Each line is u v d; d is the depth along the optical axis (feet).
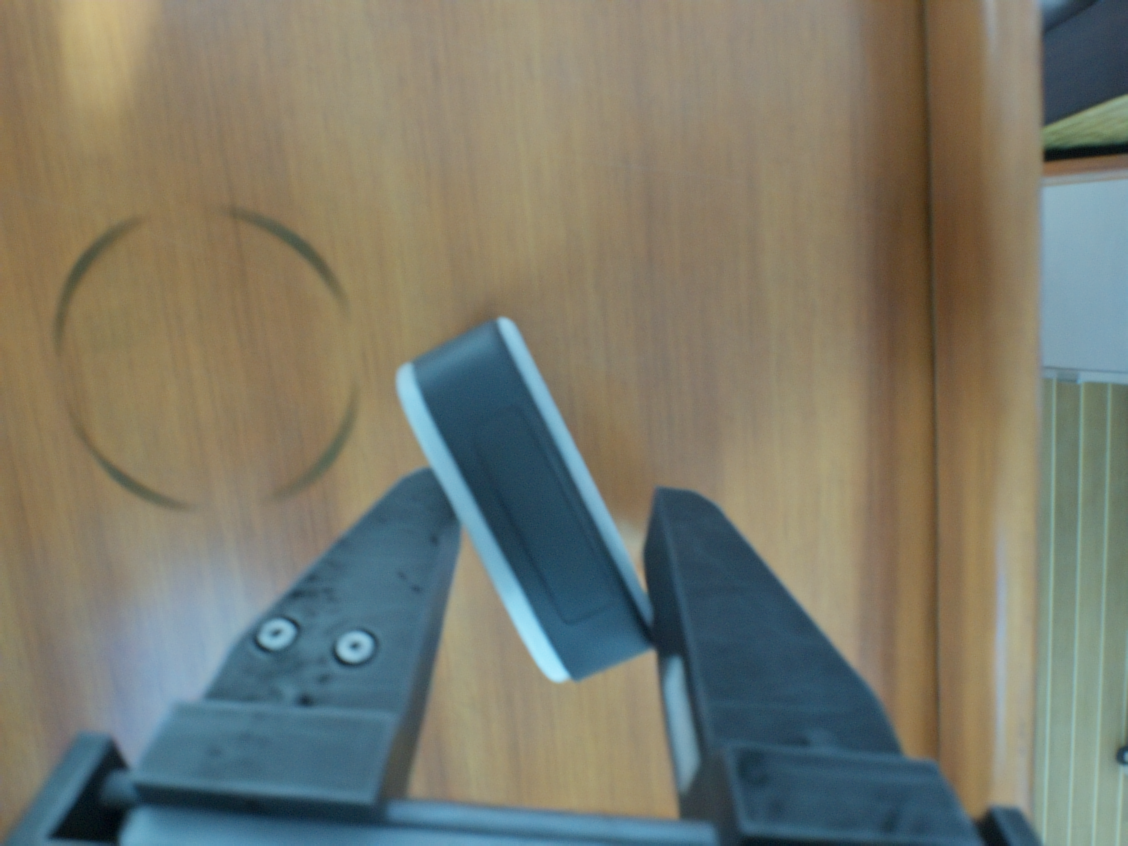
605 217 0.654
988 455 0.596
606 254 0.659
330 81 0.631
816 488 0.697
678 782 0.368
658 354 0.674
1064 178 2.237
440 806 0.299
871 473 0.695
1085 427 3.883
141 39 0.623
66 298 0.653
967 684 0.659
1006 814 0.297
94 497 0.686
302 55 0.627
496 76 0.633
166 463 0.682
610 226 0.655
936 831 0.270
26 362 0.665
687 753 0.352
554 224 0.654
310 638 0.357
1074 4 1.875
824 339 0.674
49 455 0.679
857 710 0.345
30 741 0.725
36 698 0.718
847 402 0.684
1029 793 0.628
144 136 0.636
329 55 0.628
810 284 0.666
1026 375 0.567
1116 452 3.908
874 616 0.719
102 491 0.686
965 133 0.578
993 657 0.619
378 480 0.688
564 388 0.677
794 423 0.686
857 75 0.638
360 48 0.627
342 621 0.369
